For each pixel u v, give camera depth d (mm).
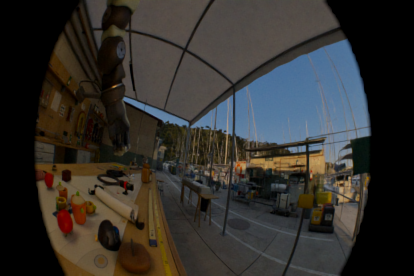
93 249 74
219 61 1729
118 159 2977
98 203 266
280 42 841
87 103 1207
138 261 137
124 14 57
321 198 1126
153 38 1272
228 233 1781
